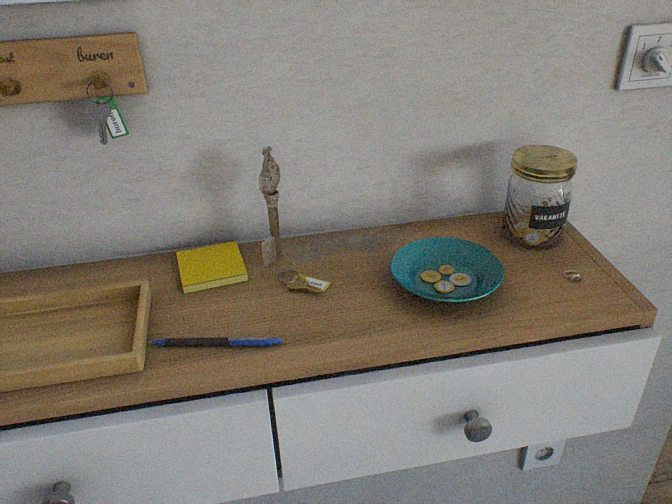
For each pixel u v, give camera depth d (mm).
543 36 739
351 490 1145
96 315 678
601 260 750
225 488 658
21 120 674
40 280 744
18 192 717
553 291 700
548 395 679
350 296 702
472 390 650
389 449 676
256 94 709
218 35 666
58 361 618
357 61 711
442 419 666
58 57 636
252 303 696
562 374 664
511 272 733
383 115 753
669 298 1031
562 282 714
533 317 663
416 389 632
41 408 576
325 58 702
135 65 655
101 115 656
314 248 788
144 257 781
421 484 1177
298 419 622
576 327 658
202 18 654
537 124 802
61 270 761
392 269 707
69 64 641
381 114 752
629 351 665
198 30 659
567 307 675
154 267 762
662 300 1030
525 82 766
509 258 758
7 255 757
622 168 867
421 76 736
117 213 755
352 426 644
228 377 600
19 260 763
